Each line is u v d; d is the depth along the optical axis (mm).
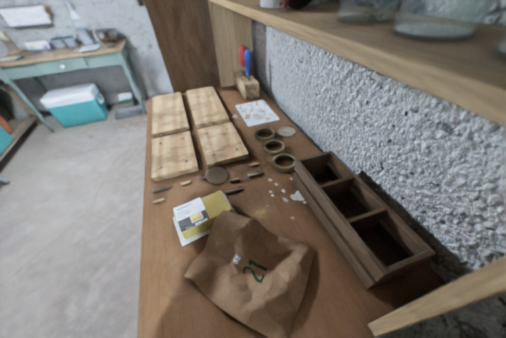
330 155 556
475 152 314
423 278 403
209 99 978
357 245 379
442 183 371
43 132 2569
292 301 375
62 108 2442
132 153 2171
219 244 446
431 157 376
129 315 1129
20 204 1741
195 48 1033
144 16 2498
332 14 357
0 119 2235
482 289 171
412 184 426
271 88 985
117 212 1631
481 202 323
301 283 395
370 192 452
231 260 439
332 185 477
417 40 218
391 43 215
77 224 1569
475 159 316
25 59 2064
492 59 168
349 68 501
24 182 1934
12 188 1884
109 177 1925
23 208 1708
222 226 440
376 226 461
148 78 2955
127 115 2702
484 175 309
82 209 1670
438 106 344
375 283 367
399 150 433
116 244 1435
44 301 1200
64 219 1608
